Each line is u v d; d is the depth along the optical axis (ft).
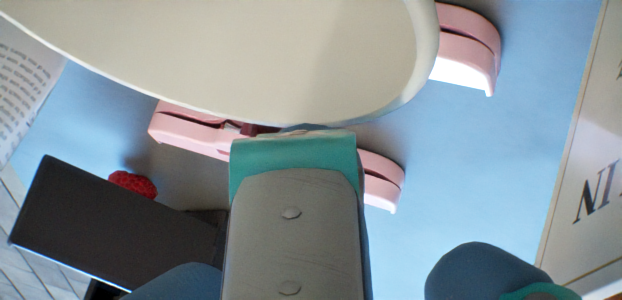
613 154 0.669
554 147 1.327
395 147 1.474
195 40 0.625
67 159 1.973
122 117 1.697
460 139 1.389
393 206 1.525
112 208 1.841
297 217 0.374
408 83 0.508
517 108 1.268
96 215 1.824
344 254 0.359
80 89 1.647
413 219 1.695
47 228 1.780
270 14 0.625
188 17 0.628
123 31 0.618
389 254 1.881
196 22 0.628
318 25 0.610
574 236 0.679
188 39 0.625
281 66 0.610
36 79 1.213
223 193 1.869
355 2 0.599
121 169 1.927
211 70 0.619
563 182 0.739
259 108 0.604
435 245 1.769
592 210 0.667
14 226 1.764
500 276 0.573
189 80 0.618
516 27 1.115
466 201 1.564
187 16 0.628
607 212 0.642
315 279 0.345
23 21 0.588
